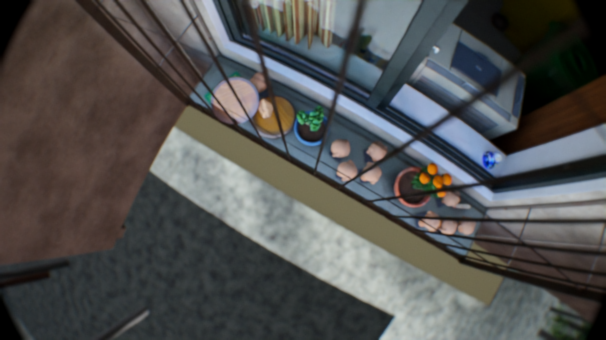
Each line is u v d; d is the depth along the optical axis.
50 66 0.763
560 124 0.810
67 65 0.856
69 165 1.160
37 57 0.669
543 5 1.490
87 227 1.524
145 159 1.906
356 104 1.097
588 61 1.261
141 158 1.848
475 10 2.206
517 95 1.064
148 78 1.475
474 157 1.075
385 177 1.167
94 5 0.467
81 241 1.501
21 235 0.913
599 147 0.492
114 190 1.688
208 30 1.016
